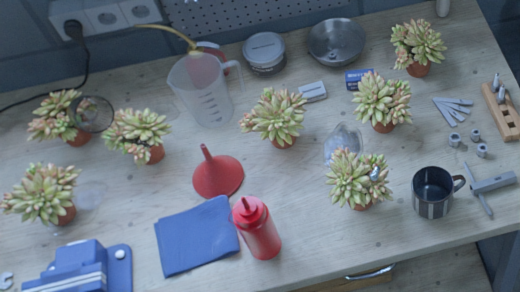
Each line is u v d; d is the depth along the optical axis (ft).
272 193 4.452
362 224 4.290
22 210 4.054
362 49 5.200
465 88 4.931
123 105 4.949
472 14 5.386
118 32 4.904
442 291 6.231
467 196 4.386
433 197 4.356
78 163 4.652
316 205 4.385
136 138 4.512
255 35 5.060
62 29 4.540
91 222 4.369
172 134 4.774
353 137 4.700
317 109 4.862
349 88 4.938
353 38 5.220
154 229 4.322
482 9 5.798
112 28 4.651
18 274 4.167
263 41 5.024
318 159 4.601
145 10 4.667
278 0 4.962
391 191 4.067
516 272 5.657
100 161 4.656
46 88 5.076
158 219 4.317
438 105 4.816
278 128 4.318
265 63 4.904
